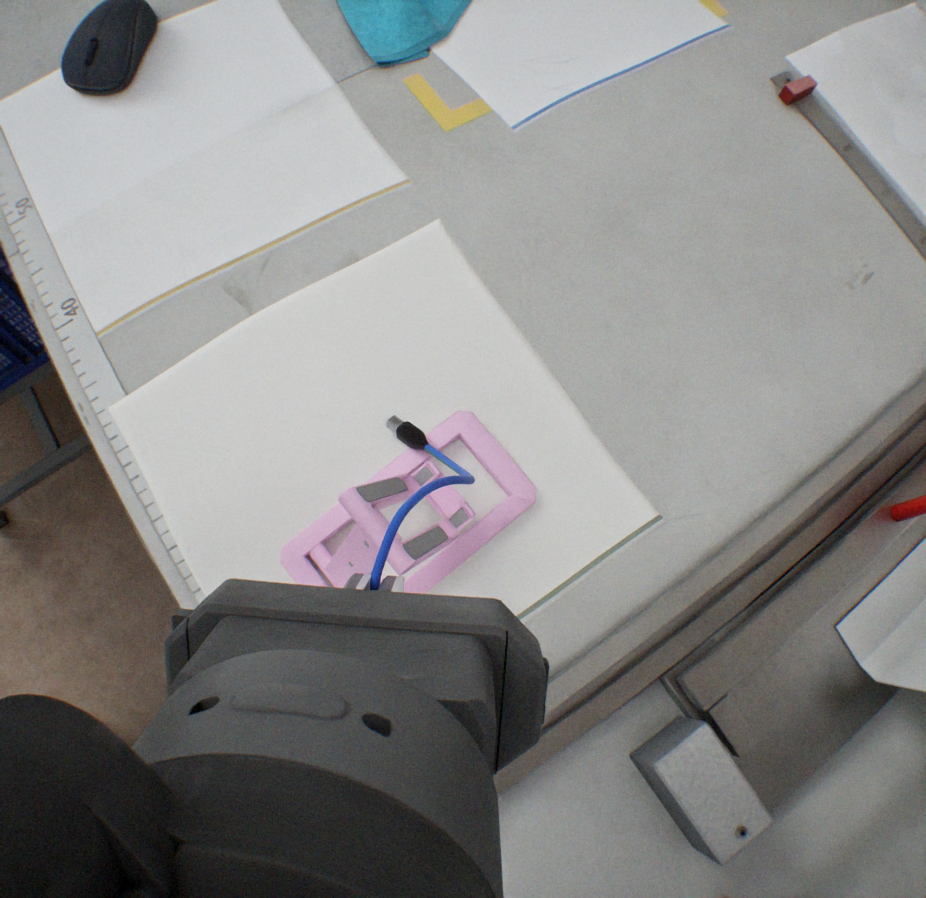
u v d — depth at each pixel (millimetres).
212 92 500
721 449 457
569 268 483
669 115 529
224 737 118
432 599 228
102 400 430
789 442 463
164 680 1167
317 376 445
